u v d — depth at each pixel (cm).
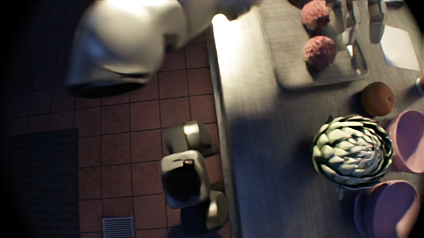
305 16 38.2
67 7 150.5
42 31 144.8
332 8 30.8
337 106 37.7
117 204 115.7
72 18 147.5
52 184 116.5
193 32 21.9
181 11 19.1
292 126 36.6
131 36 15.4
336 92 38.4
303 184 34.2
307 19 38.1
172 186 38.8
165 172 43.1
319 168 29.7
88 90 15.4
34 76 134.9
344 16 29.9
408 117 34.5
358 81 39.2
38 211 112.0
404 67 40.4
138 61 15.8
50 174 118.1
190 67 137.9
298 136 36.2
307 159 35.2
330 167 25.6
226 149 100.1
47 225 110.1
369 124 25.4
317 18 36.8
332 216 32.9
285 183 34.2
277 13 42.2
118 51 14.8
